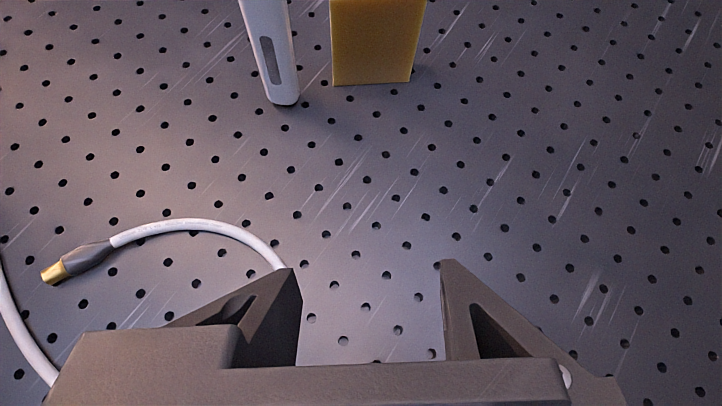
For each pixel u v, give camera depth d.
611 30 0.383
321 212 0.312
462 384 0.070
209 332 0.082
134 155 0.324
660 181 0.330
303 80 0.353
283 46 0.277
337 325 0.284
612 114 0.351
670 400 0.273
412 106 0.348
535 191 0.323
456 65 0.364
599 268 0.303
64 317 0.280
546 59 0.369
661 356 0.283
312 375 0.074
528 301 0.293
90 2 0.376
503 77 0.361
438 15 0.383
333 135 0.336
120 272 0.292
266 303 0.106
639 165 0.334
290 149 0.330
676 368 0.281
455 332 0.106
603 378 0.093
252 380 0.074
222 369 0.076
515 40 0.375
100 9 0.374
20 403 0.261
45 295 0.285
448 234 0.309
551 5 0.392
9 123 0.331
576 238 0.311
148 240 0.301
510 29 0.380
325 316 0.286
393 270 0.298
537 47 0.373
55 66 0.351
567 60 0.369
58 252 0.296
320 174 0.323
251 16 0.253
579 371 0.095
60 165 0.319
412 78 0.358
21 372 0.273
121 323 0.280
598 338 0.286
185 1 0.380
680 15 0.392
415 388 0.070
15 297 0.284
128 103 0.340
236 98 0.345
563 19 0.386
